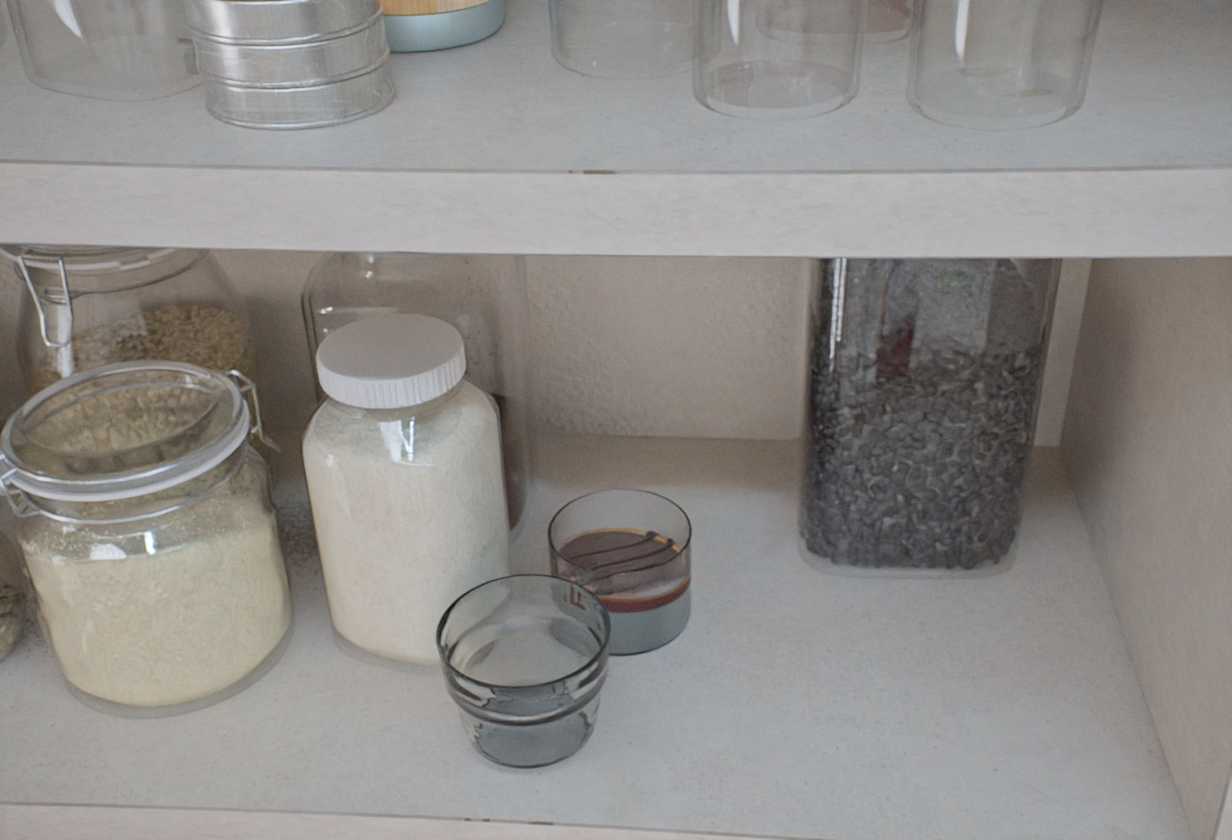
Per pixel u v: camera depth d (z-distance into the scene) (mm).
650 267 924
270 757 737
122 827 722
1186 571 685
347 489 726
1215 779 643
